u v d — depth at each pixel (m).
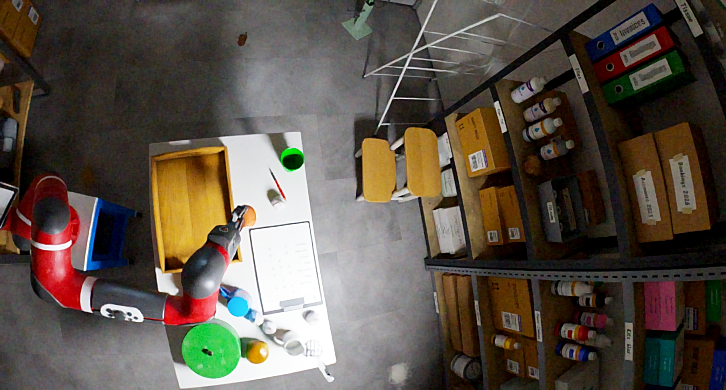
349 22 2.265
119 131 1.542
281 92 1.959
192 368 0.789
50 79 1.393
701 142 0.644
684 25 0.703
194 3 1.866
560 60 1.337
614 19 0.997
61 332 1.162
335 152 1.999
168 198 0.949
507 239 1.506
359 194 1.994
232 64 1.881
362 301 1.849
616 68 0.816
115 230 1.264
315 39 2.133
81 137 1.439
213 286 0.595
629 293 0.746
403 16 2.484
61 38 1.452
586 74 0.858
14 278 1.096
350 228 1.926
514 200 1.433
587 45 0.906
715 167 0.689
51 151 1.344
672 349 0.625
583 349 0.984
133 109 1.597
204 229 0.973
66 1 1.489
